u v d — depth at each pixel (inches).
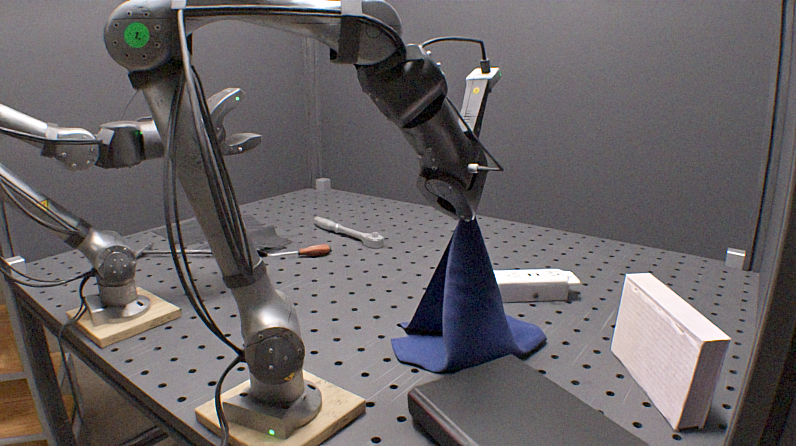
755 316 34.40
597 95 49.03
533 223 56.51
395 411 25.90
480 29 54.69
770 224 38.45
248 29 61.42
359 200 67.40
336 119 70.20
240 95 35.69
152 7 17.62
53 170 46.27
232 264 21.78
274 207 64.37
